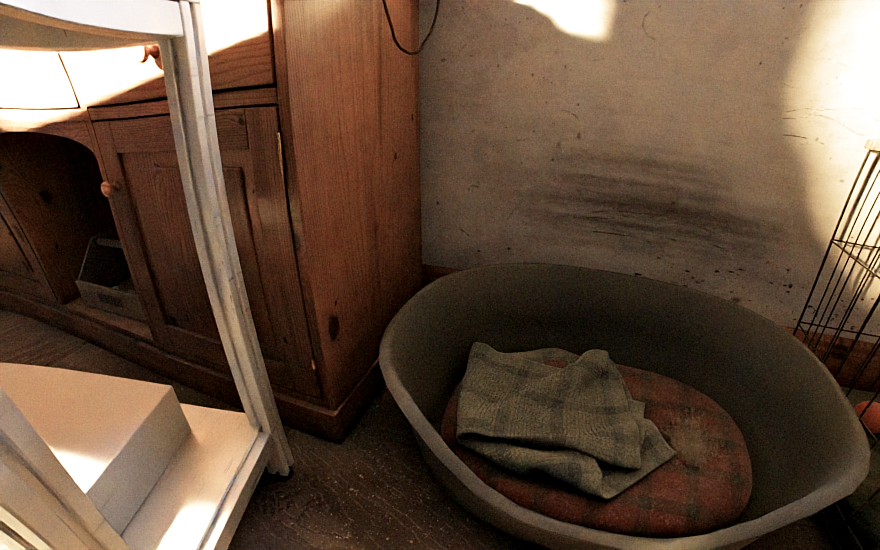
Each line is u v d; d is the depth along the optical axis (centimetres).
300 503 72.1
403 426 90.1
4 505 24.8
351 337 83.8
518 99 89.0
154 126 63.8
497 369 92.5
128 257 83.7
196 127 44.7
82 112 68.5
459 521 70.6
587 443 68.9
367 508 72.3
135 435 52.2
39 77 67.2
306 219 63.7
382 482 77.5
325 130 63.5
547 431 76.0
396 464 81.4
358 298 84.0
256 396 64.9
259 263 71.0
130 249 81.9
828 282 82.6
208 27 51.7
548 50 82.0
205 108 45.8
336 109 64.9
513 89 88.3
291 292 70.3
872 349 82.8
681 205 87.9
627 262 98.2
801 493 55.4
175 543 48.2
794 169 75.4
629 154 86.8
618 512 62.9
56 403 55.4
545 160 93.5
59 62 63.9
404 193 95.5
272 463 73.7
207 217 50.4
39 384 58.9
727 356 87.3
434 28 86.7
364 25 66.2
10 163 91.5
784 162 75.6
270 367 82.0
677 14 70.2
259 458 64.6
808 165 74.0
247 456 64.1
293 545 64.6
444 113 95.6
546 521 56.6
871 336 84.0
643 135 84.0
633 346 99.7
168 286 82.9
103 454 48.1
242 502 58.3
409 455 83.4
